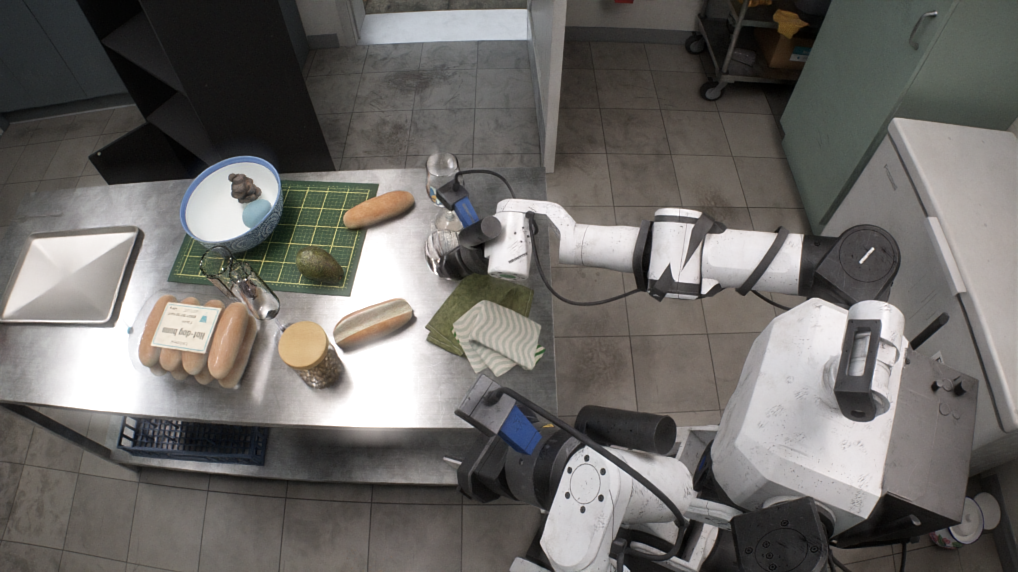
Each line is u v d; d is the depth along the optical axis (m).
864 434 0.588
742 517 0.583
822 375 0.599
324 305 1.168
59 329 1.128
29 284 1.188
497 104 2.749
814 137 2.195
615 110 2.733
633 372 2.050
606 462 0.460
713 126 2.689
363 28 3.085
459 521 1.783
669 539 1.427
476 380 0.528
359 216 1.233
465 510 1.802
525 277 0.910
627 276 2.255
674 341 2.111
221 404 1.053
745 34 2.781
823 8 2.331
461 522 1.782
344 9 2.794
